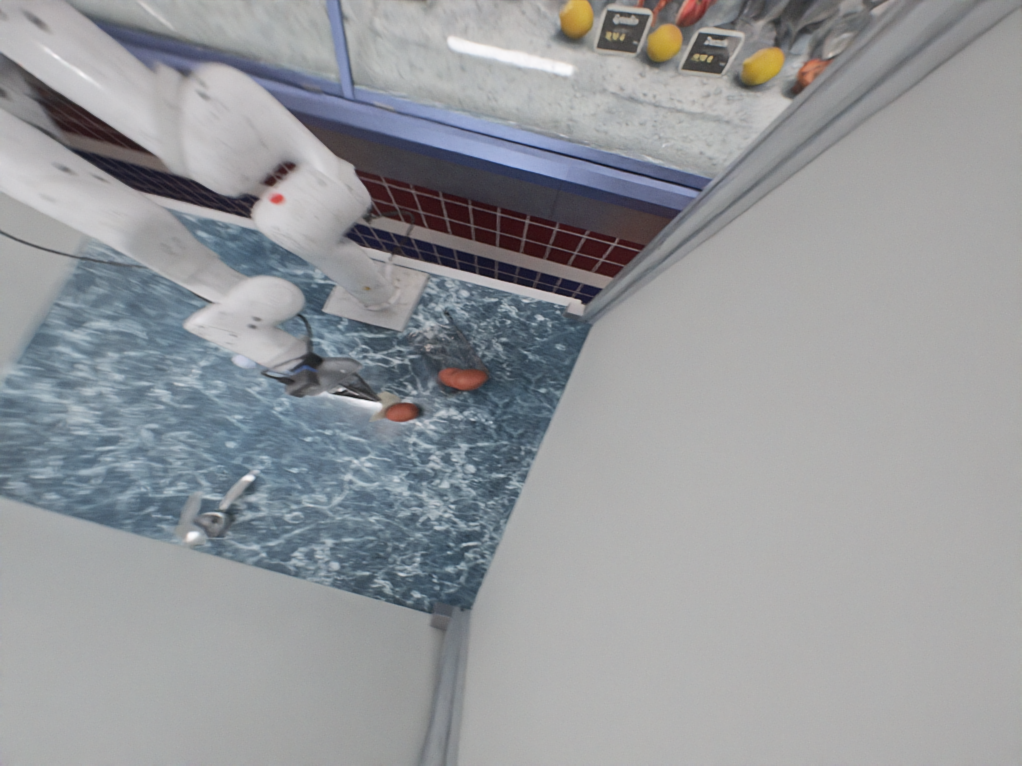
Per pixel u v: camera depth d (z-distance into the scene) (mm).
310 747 361
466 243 1140
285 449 652
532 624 325
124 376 666
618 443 315
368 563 629
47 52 239
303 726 380
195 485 644
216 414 659
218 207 1459
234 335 378
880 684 89
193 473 646
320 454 651
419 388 666
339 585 625
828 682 100
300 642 488
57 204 273
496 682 349
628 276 436
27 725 320
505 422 660
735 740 116
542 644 287
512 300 687
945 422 99
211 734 350
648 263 391
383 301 653
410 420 659
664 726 144
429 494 644
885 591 96
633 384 341
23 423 655
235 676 416
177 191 1404
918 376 111
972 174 122
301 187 365
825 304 159
